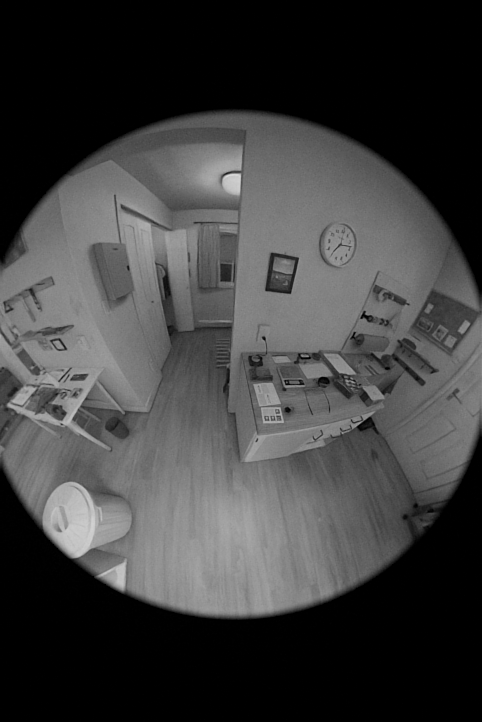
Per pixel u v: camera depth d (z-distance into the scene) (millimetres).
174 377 1900
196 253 2116
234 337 911
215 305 2846
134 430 1242
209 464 1094
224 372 2046
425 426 729
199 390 1758
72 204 272
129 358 1133
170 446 1180
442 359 617
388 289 676
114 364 953
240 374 1091
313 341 984
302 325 885
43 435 864
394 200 288
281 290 707
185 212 1611
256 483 983
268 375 793
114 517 490
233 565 485
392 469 893
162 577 353
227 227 1852
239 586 362
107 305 789
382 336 977
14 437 642
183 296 2458
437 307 606
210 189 1025
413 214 296
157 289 1711
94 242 532
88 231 455
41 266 363
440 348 632
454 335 485
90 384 784
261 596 296
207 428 1372
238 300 749
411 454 801
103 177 338
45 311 542
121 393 1205
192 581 368
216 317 3034
